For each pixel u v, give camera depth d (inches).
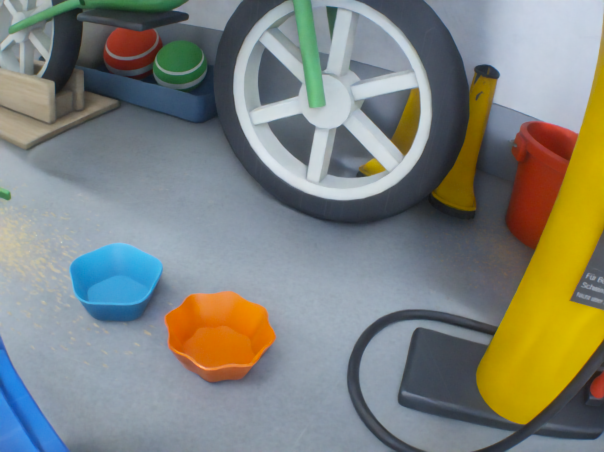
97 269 18.11
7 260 18.42
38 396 13.37
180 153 28.20
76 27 26.15
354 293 19.92
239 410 14.54
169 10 22.90
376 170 26.74
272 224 23.32
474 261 22.81
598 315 11.30
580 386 9.62
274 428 14.14
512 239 24.94
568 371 12.48
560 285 11.81
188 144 29.29
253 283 19.67
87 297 17.39
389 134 33.57
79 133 29.06
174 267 19.83
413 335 17.48
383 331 18.26
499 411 14.30
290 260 21.22
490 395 14.58
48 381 13.99
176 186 25.10
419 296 20.21
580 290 11.13
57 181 24.09
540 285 12.54
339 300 19.46
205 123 32.19
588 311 11.36
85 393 13.98
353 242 22.92
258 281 19.82
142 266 18.41
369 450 13.77
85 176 24.84
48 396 13.49
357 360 16.41
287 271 20.58
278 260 21.11
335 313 18.81
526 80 27.61
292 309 18.71
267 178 23.79
